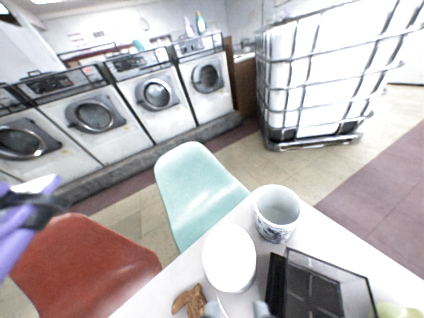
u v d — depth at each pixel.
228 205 0.741
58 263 0.490
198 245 0.353
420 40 1.843
